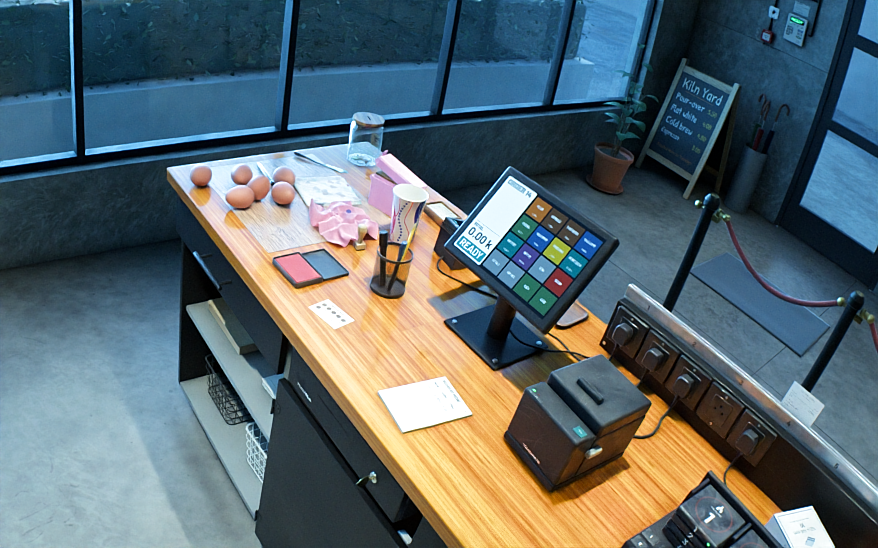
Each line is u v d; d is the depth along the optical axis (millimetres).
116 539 1898
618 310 1264
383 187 1764
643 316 1221
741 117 4195
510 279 1222
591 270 1113
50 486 2048
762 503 923
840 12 3217
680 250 3608
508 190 1311
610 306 3075
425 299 1458
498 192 1326
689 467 1019
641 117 4663
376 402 1177
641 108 3778
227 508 2032
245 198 1721
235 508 2033
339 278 1511
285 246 1612
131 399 2425
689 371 1103
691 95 4245
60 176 2967
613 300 3122
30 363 2544
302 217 1737
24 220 2998
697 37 4429
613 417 949
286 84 3292
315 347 1303
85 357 2602
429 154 3847
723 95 3991
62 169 2997
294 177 1833
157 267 3171
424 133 3748
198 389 2331
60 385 2456
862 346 2766
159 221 3308
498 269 1250
